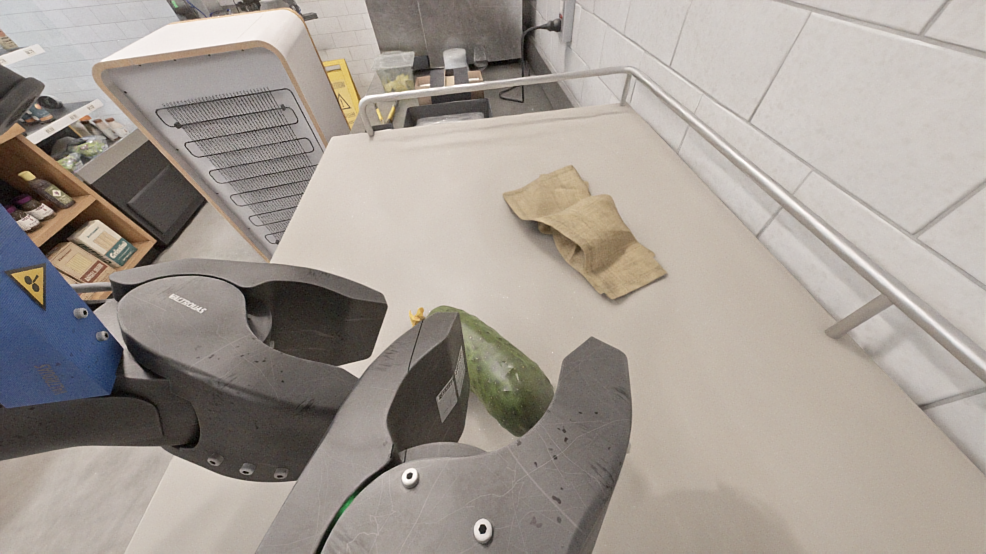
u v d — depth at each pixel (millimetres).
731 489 208
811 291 319
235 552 205
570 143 513
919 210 233
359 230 408
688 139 471
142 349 123
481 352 221
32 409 115
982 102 199
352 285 209
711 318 290
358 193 463
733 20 370
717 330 281
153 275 147
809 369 254
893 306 255
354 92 2683
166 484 233
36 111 1683
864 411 232
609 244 329
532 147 513
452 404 151
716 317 290
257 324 165
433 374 130
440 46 1307
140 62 924
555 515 72
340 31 2621
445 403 144
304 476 82
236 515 218
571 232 323
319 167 520
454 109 938
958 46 207
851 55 262
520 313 308
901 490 202
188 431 152
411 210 427
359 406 100
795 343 269
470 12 1233
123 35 2506
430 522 72
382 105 1190
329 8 2505
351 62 2793
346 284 206
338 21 2571
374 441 89
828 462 213
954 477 204
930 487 202
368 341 232
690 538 194
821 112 290
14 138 1444
